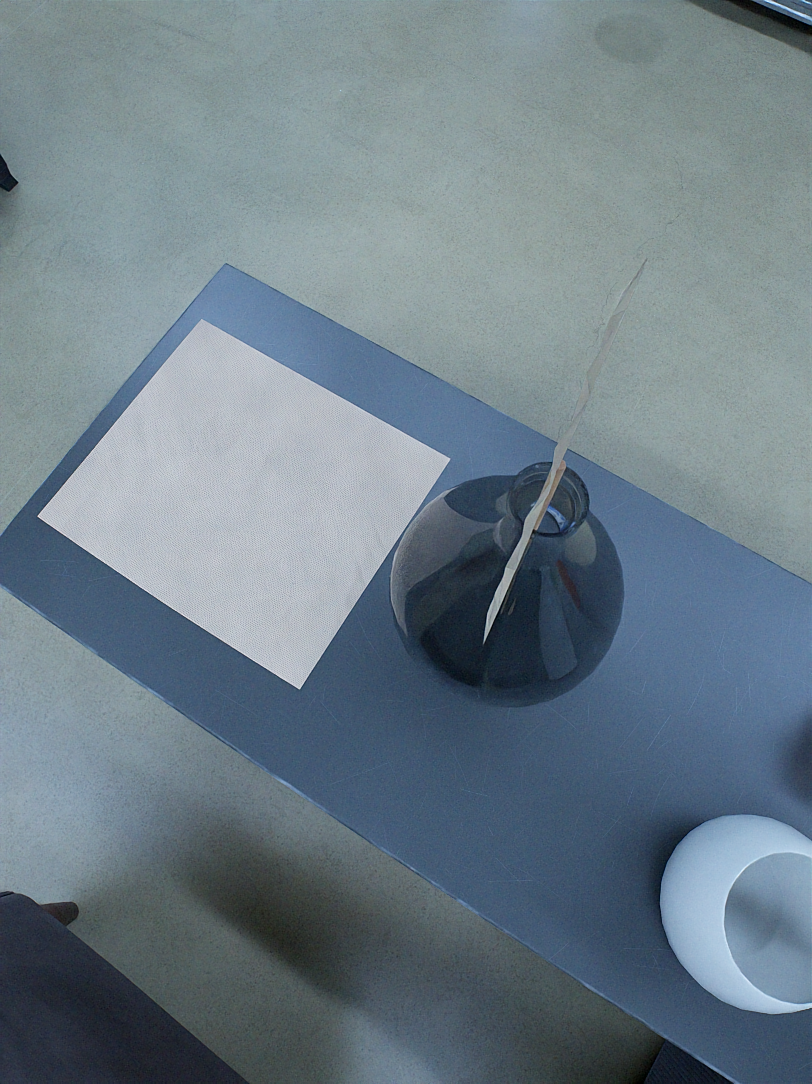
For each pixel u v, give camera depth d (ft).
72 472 2.562
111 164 5.550
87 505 2.521
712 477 4.713
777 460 4.745
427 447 2.573
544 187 5.432
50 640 4.435
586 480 2.533
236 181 5.480
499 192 5.421
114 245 5.316
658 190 5.417
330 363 2.682
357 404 2.630
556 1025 3.787
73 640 4.434
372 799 2.225
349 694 2.321
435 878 2.155
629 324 5.064
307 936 3.930
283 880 4.017
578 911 2.124
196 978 3.871
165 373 2.674
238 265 5.247
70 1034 2.665
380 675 2.338
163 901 3.988
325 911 3.967
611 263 5.220
